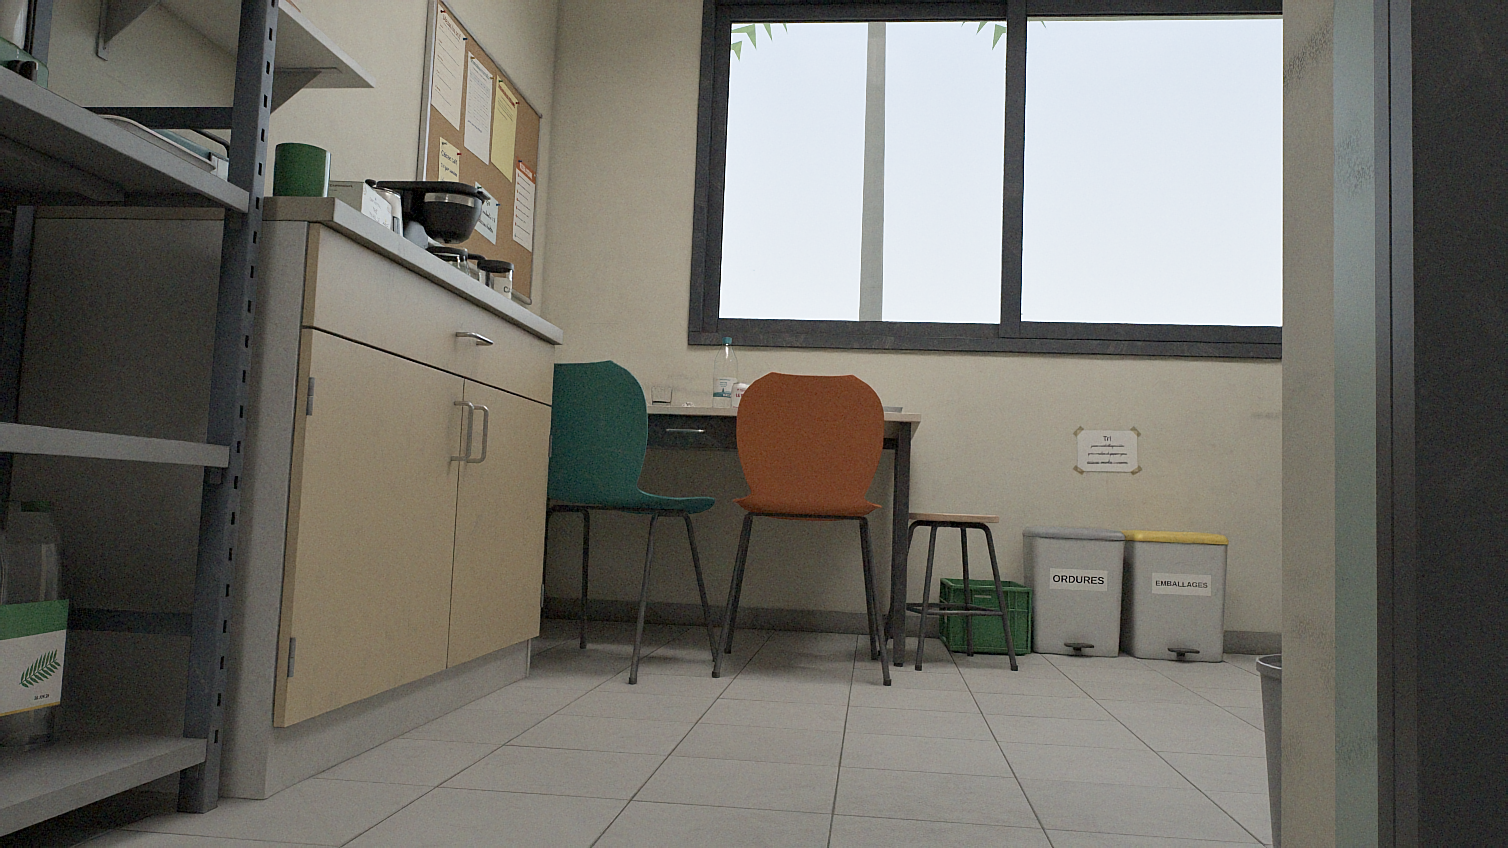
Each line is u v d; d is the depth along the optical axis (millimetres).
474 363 2250
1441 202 749
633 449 2808
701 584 3092
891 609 3391
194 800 1479
